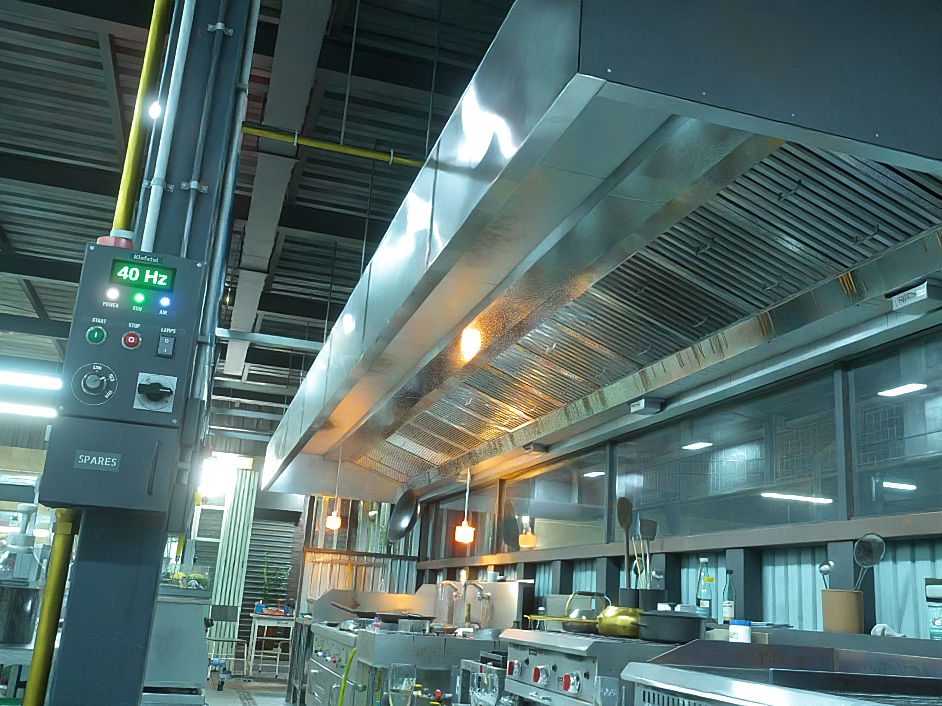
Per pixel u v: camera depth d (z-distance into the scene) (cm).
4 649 174.7
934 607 272.2
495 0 394.6
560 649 325.4
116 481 151.2
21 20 432.6
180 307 161.0
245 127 295.3
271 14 416.4
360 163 551.5
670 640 319.3
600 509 1044.3
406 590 954.9
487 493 1588.2
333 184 582.2
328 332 912.3
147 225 170.7
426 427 713.9
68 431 150.8
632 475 1079.3
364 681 572.0
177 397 157.2
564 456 615.7
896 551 322.3
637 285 376.7
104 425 152.7
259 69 459.7
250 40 194.5
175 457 156.8
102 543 157.5
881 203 271.9
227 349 867.8
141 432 154.1
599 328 428.7
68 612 153.5
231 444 1266.3
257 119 509.3
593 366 470.6
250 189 602.1
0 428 1188.3
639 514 1027.6
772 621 382.9
